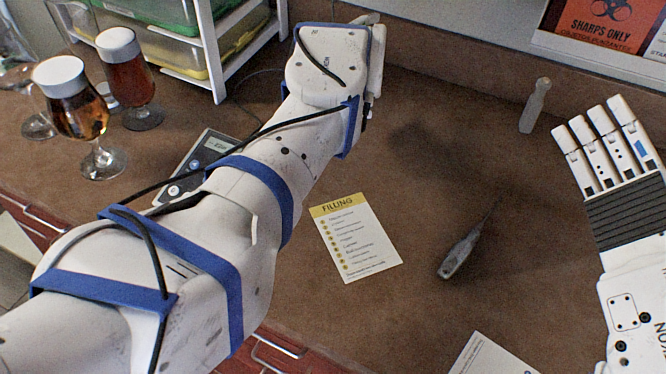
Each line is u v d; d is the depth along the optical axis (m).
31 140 0.835
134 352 0.303
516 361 0.600
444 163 0.815
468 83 0.935
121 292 0.308
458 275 0.678
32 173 0.787
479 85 0.927
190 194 0.426
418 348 0.610
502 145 0.844
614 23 0.648
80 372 0.275
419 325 0.630
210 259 0.347
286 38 1.043
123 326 0.303
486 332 0.625
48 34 1.550
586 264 0.692
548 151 0.837
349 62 0.485
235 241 0.394
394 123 0.876
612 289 0.394
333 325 0.628
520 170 0.807
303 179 0.454
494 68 0.888
